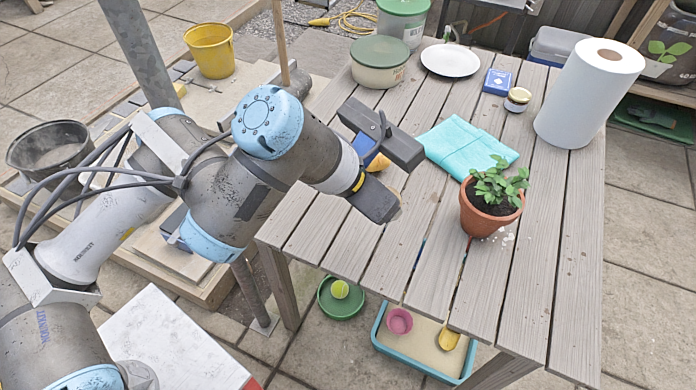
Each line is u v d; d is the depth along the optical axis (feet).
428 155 2.657
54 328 1.055
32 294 1.094
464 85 3.281
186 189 1.101
